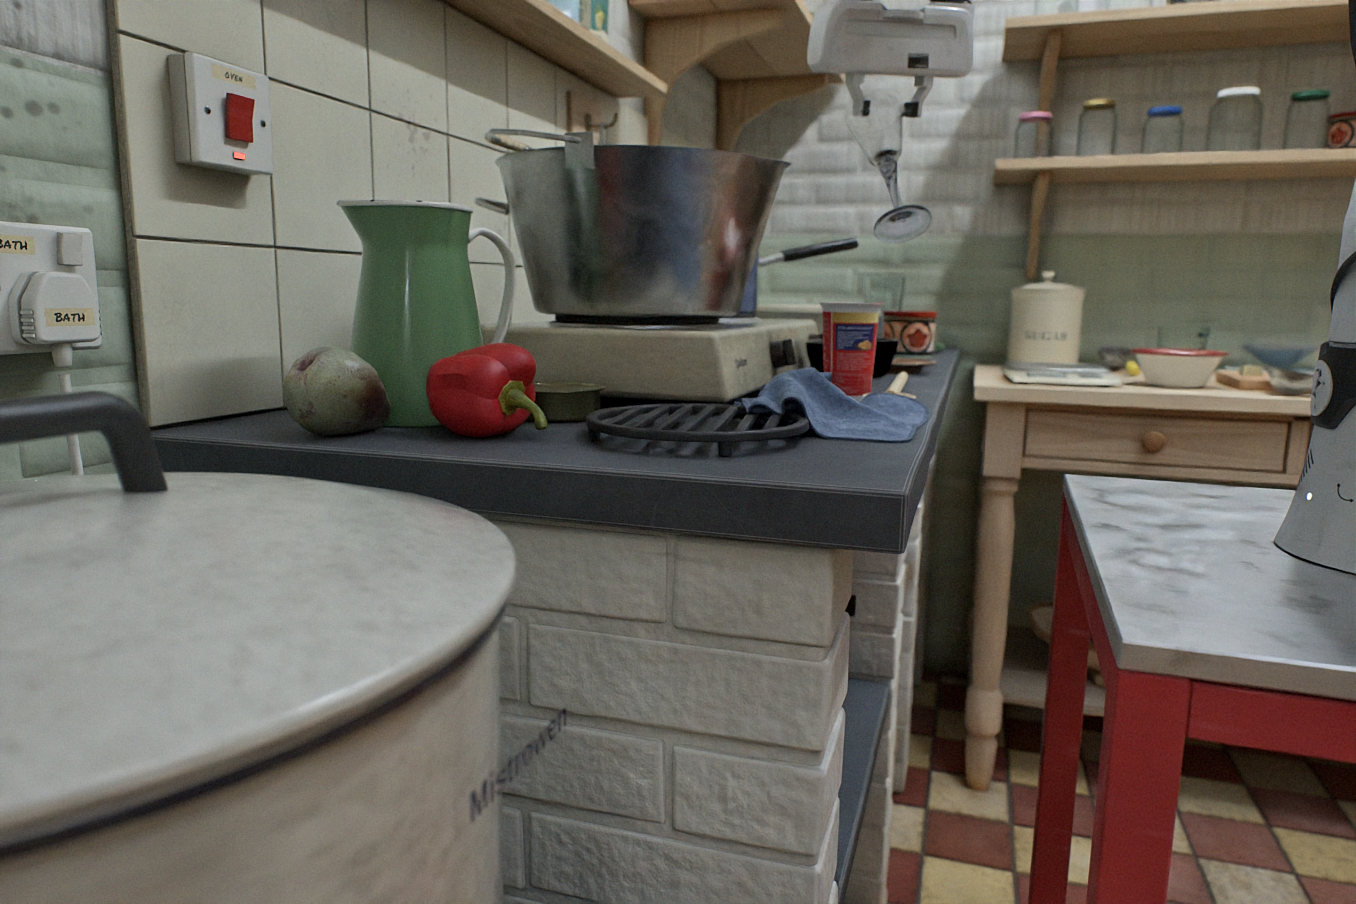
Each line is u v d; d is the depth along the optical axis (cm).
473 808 30.3
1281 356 187.5
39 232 61.1
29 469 65.3
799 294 236.7
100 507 34.3
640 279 92.6
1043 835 90.2
